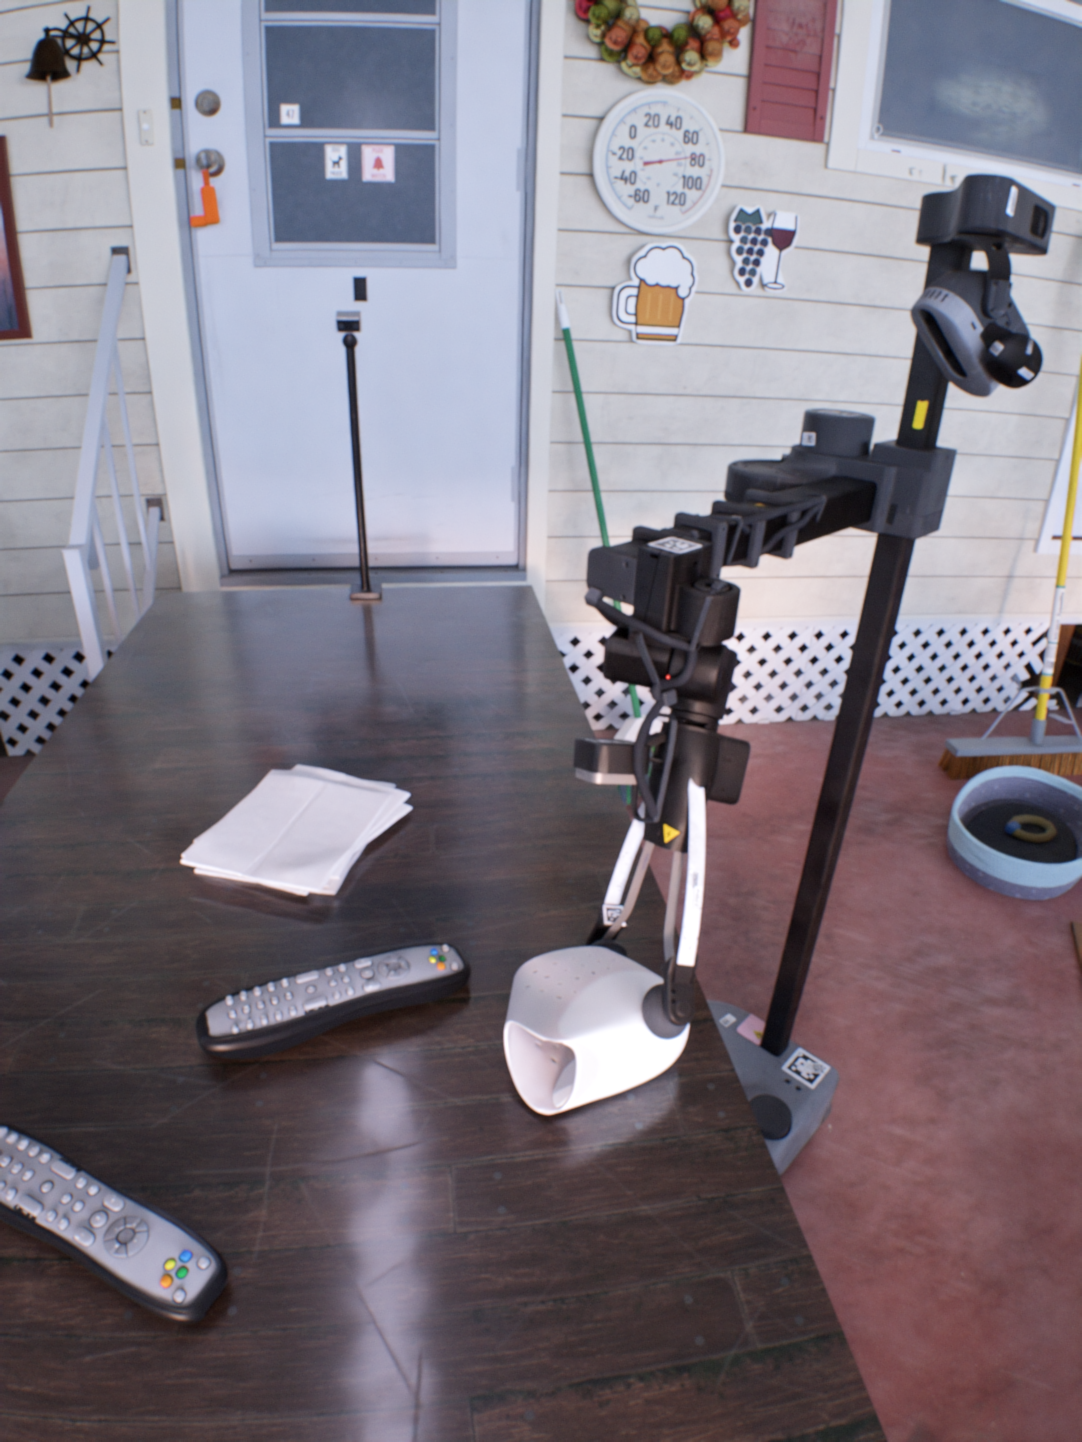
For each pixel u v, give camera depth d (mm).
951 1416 959
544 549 2312
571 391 2138
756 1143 570
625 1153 561
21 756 2379
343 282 1949
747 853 2099
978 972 1733
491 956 729
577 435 2196
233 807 920
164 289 1850
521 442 2188
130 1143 544
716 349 2153
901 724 2781
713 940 1808
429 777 993
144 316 1870
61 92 1621
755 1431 401
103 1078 590
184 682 1203
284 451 2115
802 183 1974
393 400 2100
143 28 1577
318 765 1008
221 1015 615
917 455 867
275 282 1922
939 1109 1419
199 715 1113
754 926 1853
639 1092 607
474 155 1859
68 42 1571
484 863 847
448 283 1989
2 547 2078
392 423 2127
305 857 805
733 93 1856
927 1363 1028
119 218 1773
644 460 2262
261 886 801
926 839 2178
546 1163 552
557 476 2241
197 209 1815
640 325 2063
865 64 1842
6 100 1602
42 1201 464
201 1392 405
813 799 2339
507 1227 509
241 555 2220
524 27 1739
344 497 2197
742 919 1873
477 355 2081
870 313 2164
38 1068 592
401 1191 528
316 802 893
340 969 658
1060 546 2330
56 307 1841
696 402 2211
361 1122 574
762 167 1946
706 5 1710
